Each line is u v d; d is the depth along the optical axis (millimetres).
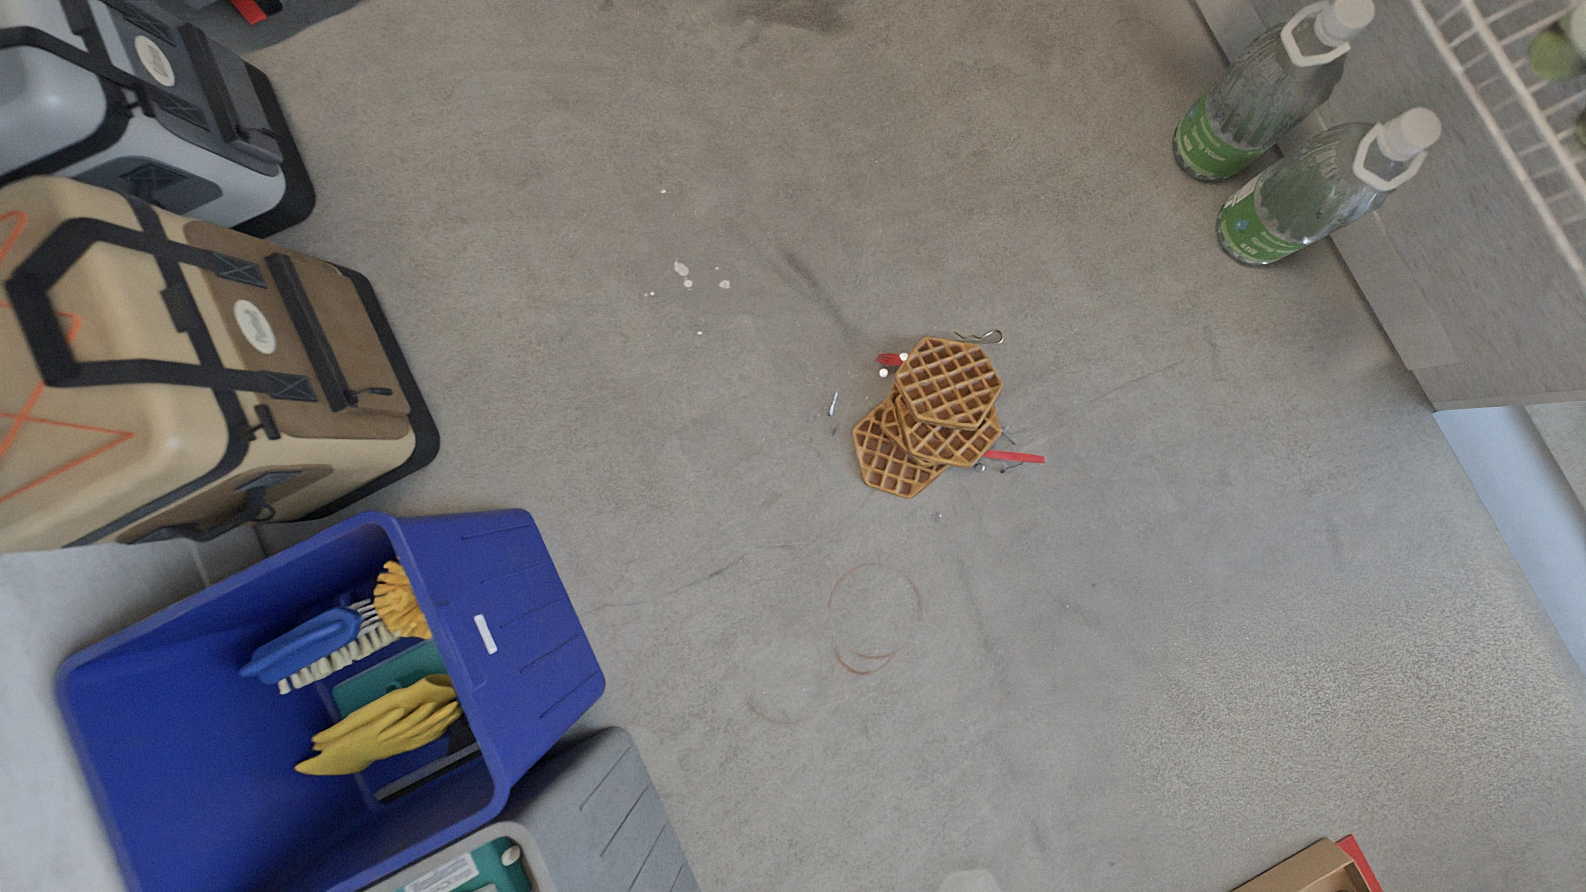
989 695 884
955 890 862
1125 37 969
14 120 641
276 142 909
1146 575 898
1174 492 909
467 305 932
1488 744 879
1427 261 823
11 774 588
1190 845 867
